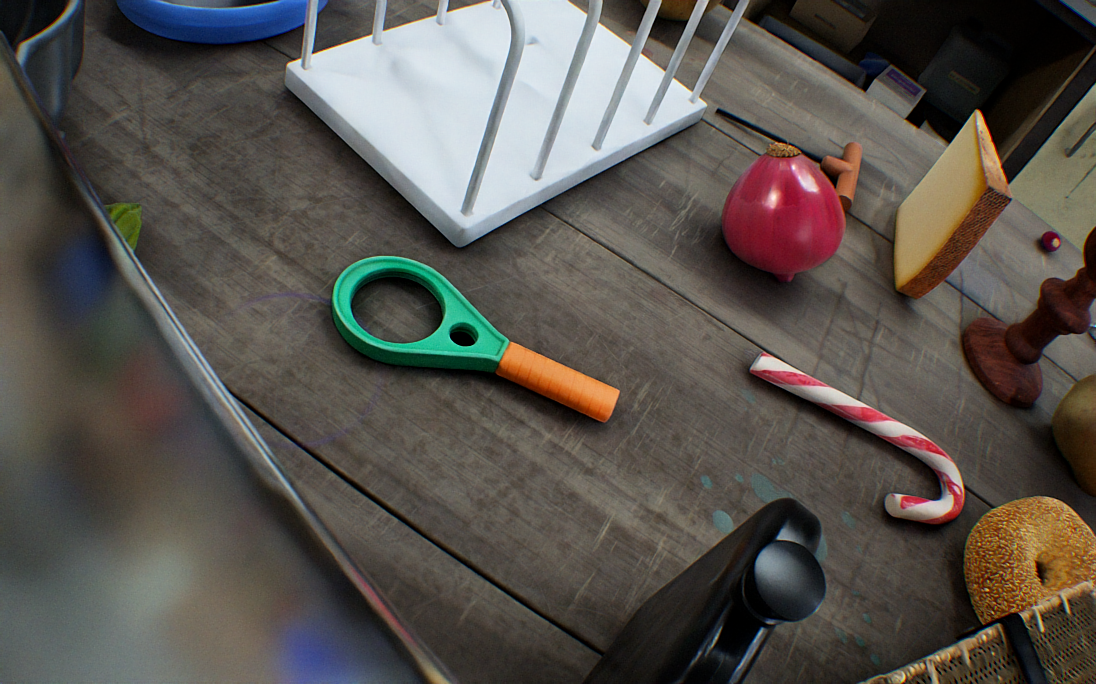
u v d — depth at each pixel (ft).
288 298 1.263
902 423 1.489
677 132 1.837
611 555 1.158
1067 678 0.875
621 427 1.298
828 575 1.237
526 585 1.095
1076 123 4.633
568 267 1.474
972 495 1.431
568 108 1.662
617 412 1.313
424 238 1.419
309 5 1.394
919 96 5.786
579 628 1.077
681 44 1.542
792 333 1.544
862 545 1.290
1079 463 1.449
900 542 1.316
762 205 1.457
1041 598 1.157
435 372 1.260
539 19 1.856
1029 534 1.220
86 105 1.387
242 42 1.616
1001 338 1.649
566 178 1.536
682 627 0.714
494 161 1.494
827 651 1.153
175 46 1.554
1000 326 1.699
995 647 0.885
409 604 1.033
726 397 1.398
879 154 2.078
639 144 1.693
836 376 1.510
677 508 1.236
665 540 1.197
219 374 1.148
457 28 1.735
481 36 1.741
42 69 1.075
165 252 1.245
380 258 1.307
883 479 1.390
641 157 1.737
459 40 1.708
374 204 1.434
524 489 1.183
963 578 1.307
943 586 1.284
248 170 1.400
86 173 1.292
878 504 1.352
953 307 1.767
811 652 1.145
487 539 1.120
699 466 1.295
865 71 6.354
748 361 1.464
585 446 1.257
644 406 1.336
